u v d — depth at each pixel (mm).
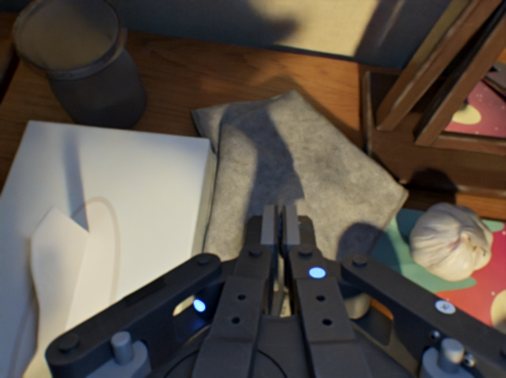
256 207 252
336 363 79
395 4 278
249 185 249
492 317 249
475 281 256
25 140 221
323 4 287
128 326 101
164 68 307
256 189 251
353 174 261
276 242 140
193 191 211
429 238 231
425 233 234
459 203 279
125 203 208
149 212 206
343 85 311
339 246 256
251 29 322
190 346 95
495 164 277
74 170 215
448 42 191
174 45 316
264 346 94
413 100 240
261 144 272
